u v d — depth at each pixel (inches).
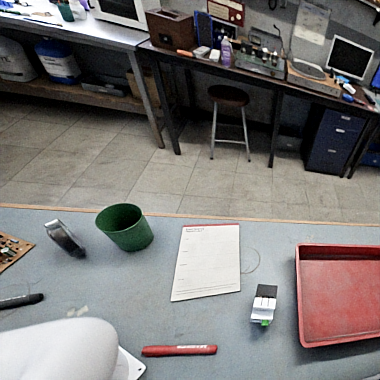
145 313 15.48
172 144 61.41
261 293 16.27
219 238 21.48
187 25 45.14
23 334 6.09
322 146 72.94
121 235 15.70
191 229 21.05
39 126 53.65
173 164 61.75
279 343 17.35
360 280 24.12
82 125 59.20
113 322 14.43
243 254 21.47
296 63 57.86
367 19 64.66
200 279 18.31
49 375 4.85
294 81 54.29
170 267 18.25
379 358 19.20
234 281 19.22
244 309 18.15
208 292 17.85
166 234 20.03
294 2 58.42
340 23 64.40
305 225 26.87
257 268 21.01
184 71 64.97
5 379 5.17
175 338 15.17
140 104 59.89
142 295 16.16
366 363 18.55
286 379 15.87
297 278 19.41
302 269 22.55
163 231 20.11
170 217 21.30
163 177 57.51
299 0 58.20
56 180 46.18
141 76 48.05
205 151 70.13
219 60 49.83
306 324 19.00
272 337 17.46
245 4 56.84
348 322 20.42
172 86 67.70
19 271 14.09
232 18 53.88
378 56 74.15
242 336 16.77
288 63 58.08
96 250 16.97
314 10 60.64
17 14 35.32
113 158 55.73
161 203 52.20
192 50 48.54
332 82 60.10
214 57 47.97
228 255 20.64
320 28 64.54
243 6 52.72
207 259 19.67
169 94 67.80
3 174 42.40
